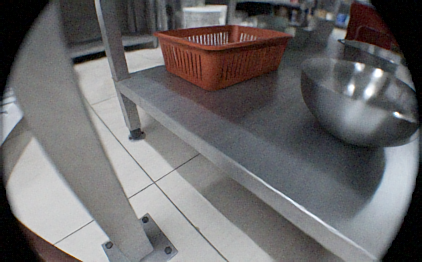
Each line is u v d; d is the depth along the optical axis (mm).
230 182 505
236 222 416
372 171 251
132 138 638
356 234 179
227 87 471
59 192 457
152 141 635
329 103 249
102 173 192
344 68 379
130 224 266
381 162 266
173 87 464
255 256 358
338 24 4771
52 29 107
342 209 204
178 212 433
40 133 132
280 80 521
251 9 2863
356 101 212
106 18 400
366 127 223
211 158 304
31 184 467
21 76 105
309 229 209
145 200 455
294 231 398
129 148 605
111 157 569
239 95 436
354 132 242
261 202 458
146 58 1439
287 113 375
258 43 433
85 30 1632
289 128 333
